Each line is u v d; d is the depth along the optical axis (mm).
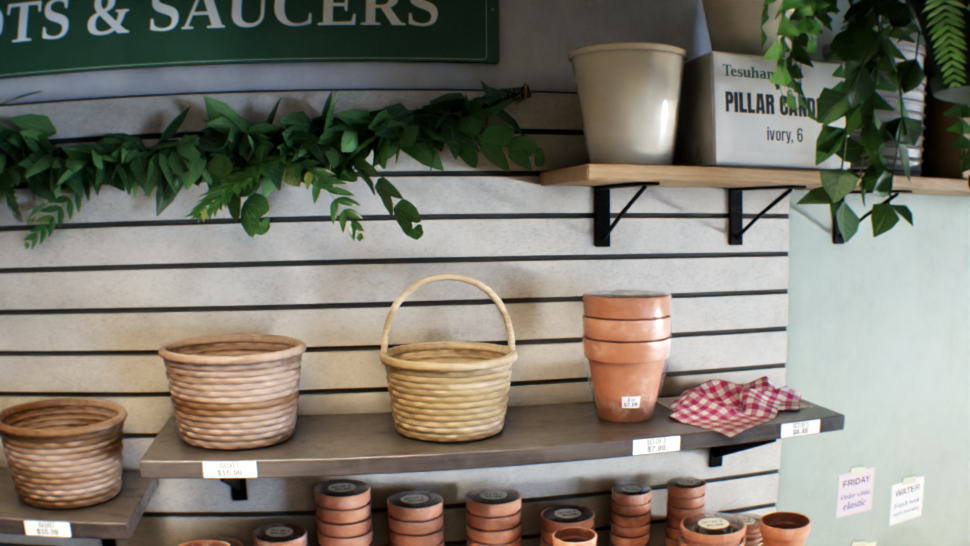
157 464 1136
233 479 1333
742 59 1302
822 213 1664
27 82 1323
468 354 1445
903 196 1709
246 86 1413
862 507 1742
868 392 1722
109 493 1217
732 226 1593
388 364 1287
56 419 1317
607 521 1589
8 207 1315
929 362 1757
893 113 1408
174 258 1389
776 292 1639
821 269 1672
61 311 1357
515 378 1529
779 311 1635
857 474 1730
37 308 1339
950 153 1454
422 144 1403
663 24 1563
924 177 1399
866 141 1090
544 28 1516
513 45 1506
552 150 1514
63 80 1339
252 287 1421
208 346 1371
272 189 1360
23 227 1331
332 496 1363
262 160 1308
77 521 1115
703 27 1581
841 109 889
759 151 1316
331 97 1362
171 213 1382
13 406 1249
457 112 1351
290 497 1459
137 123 1358
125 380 1383
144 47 1354
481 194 1493
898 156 1420
